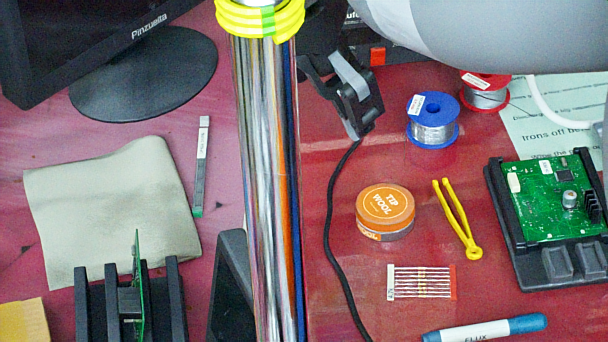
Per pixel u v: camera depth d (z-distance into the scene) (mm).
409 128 1577
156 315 1390
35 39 1484
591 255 1410
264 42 755
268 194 826
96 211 1502
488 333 1359
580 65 738
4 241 1484
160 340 1368
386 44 1625
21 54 1480
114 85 1626
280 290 878
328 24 1021
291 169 819
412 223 1469
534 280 1402
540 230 1430
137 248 1343
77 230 1481
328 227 1474
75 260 1450
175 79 1631
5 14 1442
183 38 1683
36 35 1483
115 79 1632
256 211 838
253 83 774
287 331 903
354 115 1059
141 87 1622
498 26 715
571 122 1562
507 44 723
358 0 770
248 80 774
